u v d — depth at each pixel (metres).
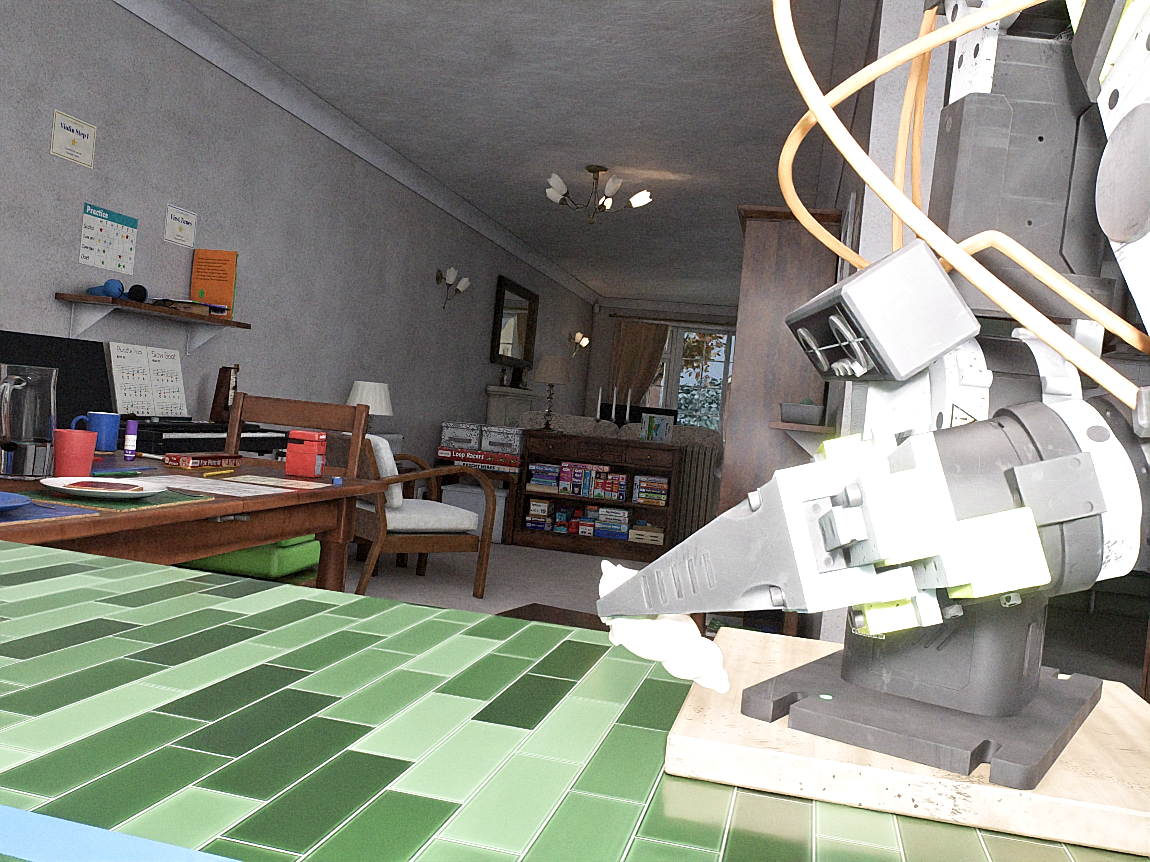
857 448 0.323
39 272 3.305
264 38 4.079
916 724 0.438
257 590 0.714
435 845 0.337
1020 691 0.471
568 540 6.916
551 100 4.551
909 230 2.690
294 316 5.027
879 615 0.313
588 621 2.585
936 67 2.679
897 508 0.266
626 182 6.030
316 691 0.493
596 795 0.395
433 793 0.381
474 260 7.686
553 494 6.964
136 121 3.705
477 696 0.512
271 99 4.594
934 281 0.266
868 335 0.269
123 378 3.652
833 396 3.450
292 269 4.960
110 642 0.543
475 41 3.889
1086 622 6.040
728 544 0.292
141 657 0.521
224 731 0.425
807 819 0.391
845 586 0.276
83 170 3.459
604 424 7.463
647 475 6.939
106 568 0.738
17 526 1.351
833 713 0.444
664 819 0.378
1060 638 5.429
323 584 2.458
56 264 3.378
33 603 0.611
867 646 0.494
